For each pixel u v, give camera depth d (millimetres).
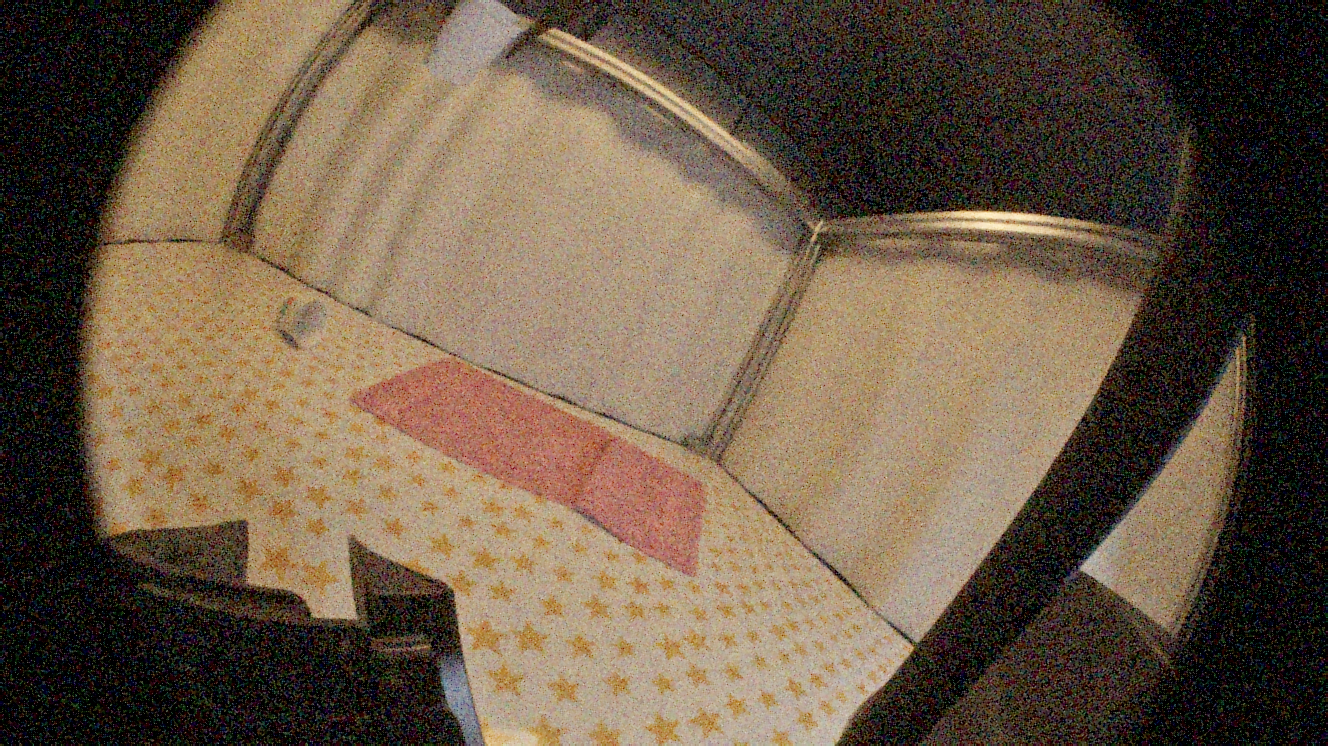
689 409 800
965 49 504
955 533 317
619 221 612
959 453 354
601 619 199
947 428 391
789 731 138
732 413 778
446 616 54
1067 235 209
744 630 246
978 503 306
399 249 459
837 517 497
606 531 315
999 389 324
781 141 1051
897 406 479
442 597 55
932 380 441
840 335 646
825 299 706
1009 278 336
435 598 54
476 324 561
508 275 558
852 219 633
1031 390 282
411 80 347
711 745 119
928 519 357
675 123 566
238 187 200
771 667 205
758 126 998
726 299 754
